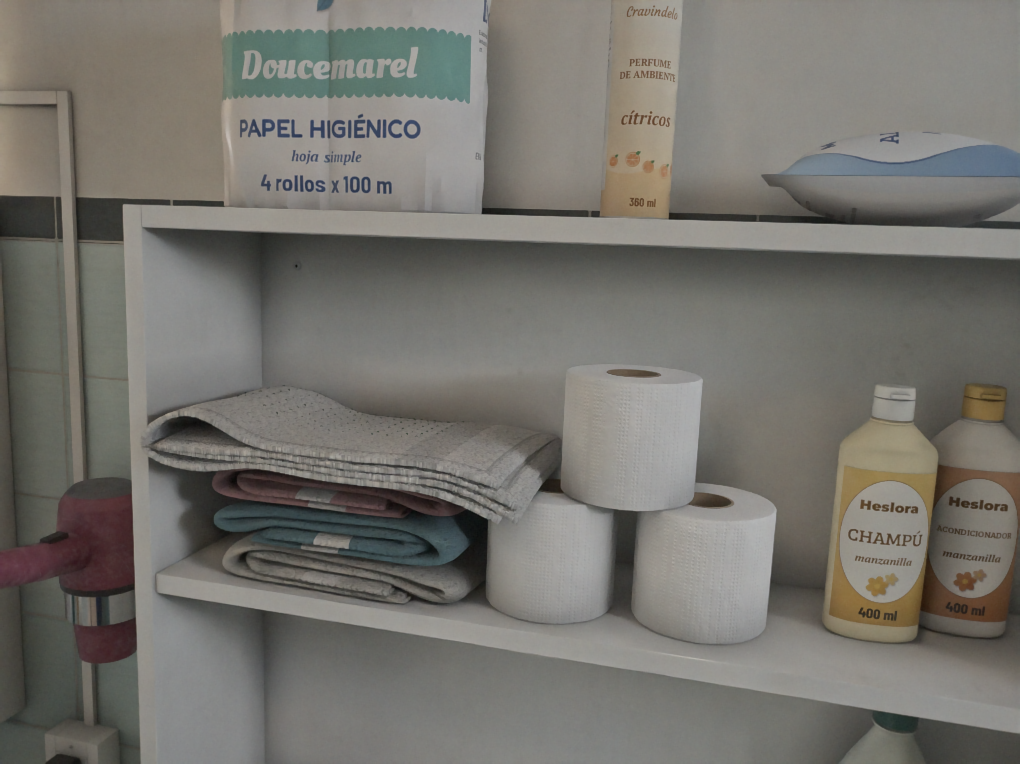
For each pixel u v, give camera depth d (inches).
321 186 28.09
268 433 28.14
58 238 38.28
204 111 35.46
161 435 29.27
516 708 34.85
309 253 34.39
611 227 23.90
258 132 28.07
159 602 30.38
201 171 35.90
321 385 35.10
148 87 35.99
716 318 30.53
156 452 28.57
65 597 36.29
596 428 26.05
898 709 23.86
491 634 26.86
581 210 31.92
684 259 30.53
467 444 27.73
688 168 30.69
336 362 34.77
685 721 33.01
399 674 36.08
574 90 31.35
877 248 22.17
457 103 27.23
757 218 30.31
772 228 22.78
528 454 28.28
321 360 34.93
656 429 25.66
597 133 31.36
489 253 32.41
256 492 28.77
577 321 31.88
